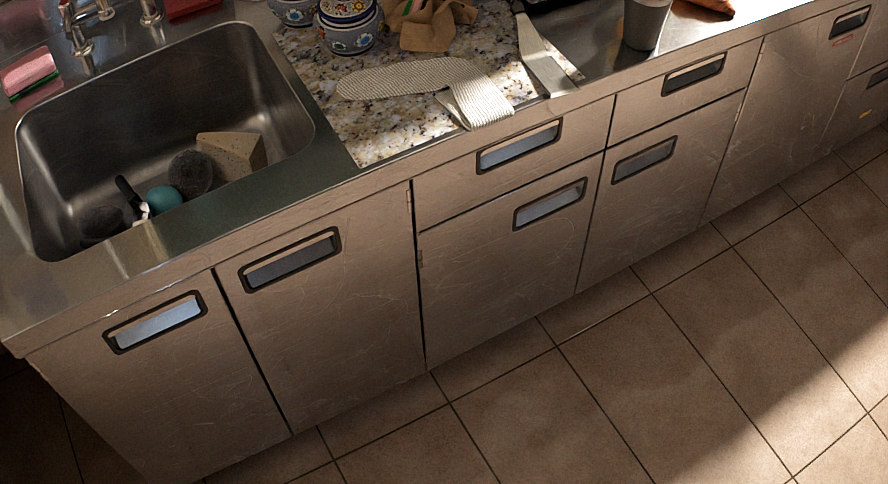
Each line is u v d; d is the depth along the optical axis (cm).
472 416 178.7
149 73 127.8
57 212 127.2
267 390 140.2
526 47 120.3
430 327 154.3
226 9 131.5
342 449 174.1
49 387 182.7
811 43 150.2
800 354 185.1
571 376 184.2
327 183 105.7
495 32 124.7
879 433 170.0
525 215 143.3
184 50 128.5
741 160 174.4
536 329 192.2
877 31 164.4
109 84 124.5
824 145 199.0
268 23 128.1
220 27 129.1
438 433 176.3
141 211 133.4
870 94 191.7
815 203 215.0
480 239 139.2
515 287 160.5
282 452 173.6
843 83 175.3
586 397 180.7
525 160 127.9
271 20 128.6
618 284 199.5
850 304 193.5
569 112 120.5
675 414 177.1
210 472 153.3
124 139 134.9
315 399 152.3
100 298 96.1
